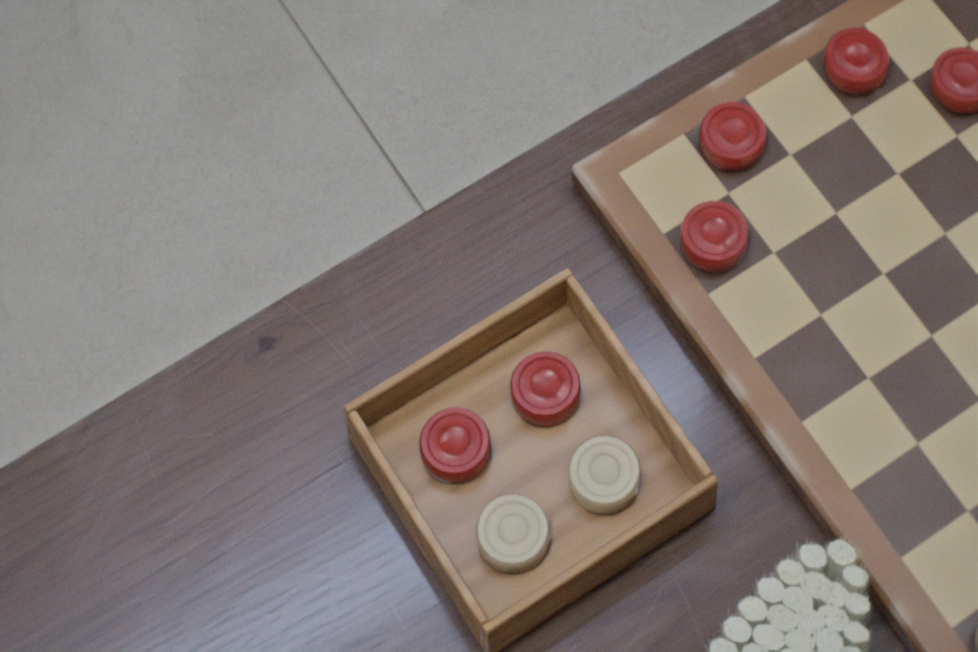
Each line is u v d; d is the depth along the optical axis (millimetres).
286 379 976
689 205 995
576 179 1008
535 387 955
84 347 1505
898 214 989
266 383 976
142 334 1508
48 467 961
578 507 938
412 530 931
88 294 1525
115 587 933
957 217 987
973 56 1016
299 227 1543
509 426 957
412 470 949
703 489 919
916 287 971
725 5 1616
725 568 927
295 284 1521
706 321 967
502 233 1006
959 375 950
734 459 950
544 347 974
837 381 951
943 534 916
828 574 886
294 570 934
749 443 953
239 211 1551
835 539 884
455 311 989
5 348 1507
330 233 1539
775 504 939
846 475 930
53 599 932
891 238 983
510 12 1621
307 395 972
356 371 977
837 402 946
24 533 947
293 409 969
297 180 1561
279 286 1521
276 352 983
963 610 900
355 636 919
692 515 930
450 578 906
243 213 1550
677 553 931
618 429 954
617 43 1604
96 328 1512
